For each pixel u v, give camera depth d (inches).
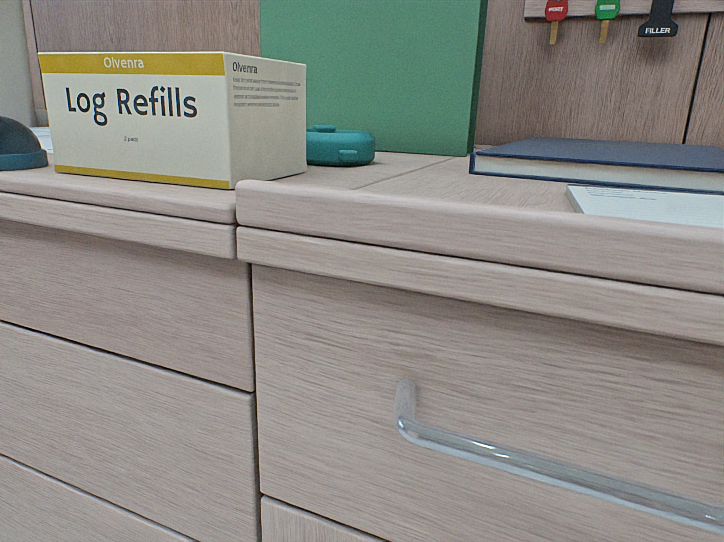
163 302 12.07
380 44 24.04
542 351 8.69
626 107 28.31
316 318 10.41
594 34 28.03
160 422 13.27
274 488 12.19
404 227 8.61
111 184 14.23
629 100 28.17
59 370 14.47
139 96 13.97
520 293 8.10
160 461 13.69
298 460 11.64
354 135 19.22
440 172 18.67
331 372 10.61
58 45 43.99
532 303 8.07
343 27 24.41
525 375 8.93
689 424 8.04
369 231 8.89
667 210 11.41
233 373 11.75
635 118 28.28
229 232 10.17
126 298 12.56
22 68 36.49
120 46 41.33
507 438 9.38
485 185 16.01
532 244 7.83
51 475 16.14
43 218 12.30
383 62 24.22
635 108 28.16
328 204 9.08
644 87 27.74
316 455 11.38
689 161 17.01
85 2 41.60
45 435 15.64
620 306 7.55
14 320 14.72
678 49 26.70
